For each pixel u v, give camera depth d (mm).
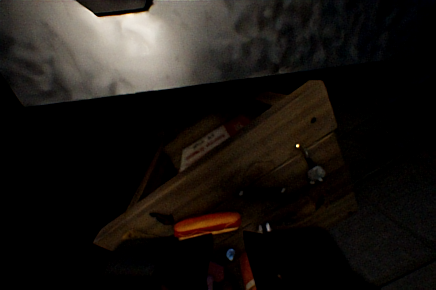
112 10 242
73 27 249
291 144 282
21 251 384
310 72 919
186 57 295
